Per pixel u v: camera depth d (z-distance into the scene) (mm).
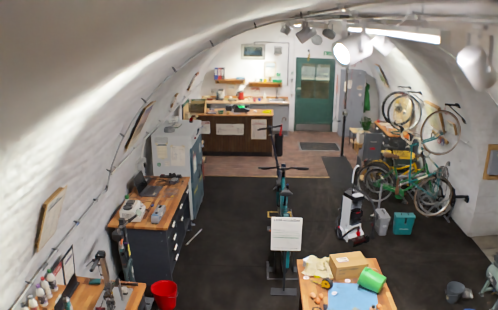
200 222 6134
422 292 4487
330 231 5960
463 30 2391
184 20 601
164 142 5567
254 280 4776
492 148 5183
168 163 5676
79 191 3179
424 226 6085
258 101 10438
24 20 198
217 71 10386
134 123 4318
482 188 5437
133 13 345
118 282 2901
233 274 4881
